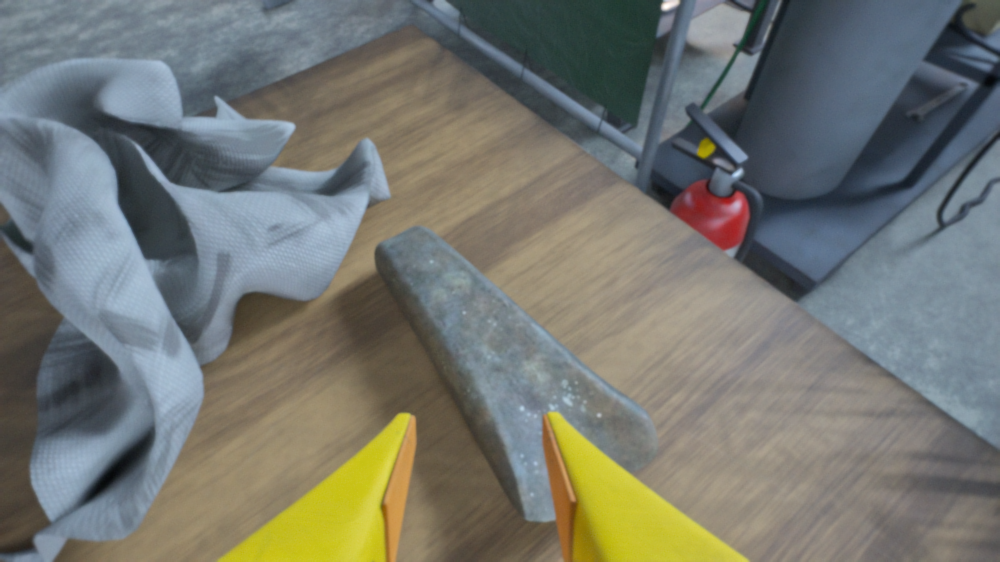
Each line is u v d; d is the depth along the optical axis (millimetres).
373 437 234
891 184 1207
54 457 189
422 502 218
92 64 275
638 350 254
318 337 265
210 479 227
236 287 232
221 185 302
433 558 206
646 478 219
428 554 206
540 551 205
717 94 1690
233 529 215
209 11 2134
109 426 200
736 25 1914
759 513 210
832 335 254
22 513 223
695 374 245
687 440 228
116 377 233
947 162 1239
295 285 255
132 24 2096
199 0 2189
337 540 95
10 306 285
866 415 231
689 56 1817
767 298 268
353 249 298
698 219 904
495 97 374
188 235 253
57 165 227
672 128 1604
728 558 90
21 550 214
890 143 1285
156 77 279
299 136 358
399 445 136
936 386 1100
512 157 337
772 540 204
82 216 209
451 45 1921
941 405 1076
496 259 289
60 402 223
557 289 276
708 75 1750
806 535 205
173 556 210
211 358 257
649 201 310
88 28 2090
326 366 256
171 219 266
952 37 1054
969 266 1268
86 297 192
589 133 1608
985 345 1148
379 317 271
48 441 198
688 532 97
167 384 193
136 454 216
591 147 1571
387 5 2107
